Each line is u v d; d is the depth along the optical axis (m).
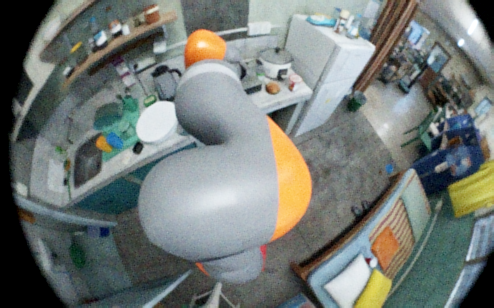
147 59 0.685
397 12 0.800
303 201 0.158
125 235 1.081
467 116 0.978
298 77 0.947
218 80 0.216
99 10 0.232
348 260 0.853
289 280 1.124
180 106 0.216
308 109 1.307
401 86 2.774
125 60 0.606
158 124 0.730
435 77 2.774
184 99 0.212
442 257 0.404
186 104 0.210
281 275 1.146
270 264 1.192
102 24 0.317
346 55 0.800
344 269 0.820
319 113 1.481
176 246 0.112
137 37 0.550
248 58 1.155
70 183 0.523
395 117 2.276
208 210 0.113
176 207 0.107
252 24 0.859
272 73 0.996
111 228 1.064
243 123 0.192
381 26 1.123
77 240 0.775
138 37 0.555
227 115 0.199
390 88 2.733
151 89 0.913
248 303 0.980
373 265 0.746
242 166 0.141
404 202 1.050
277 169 0.154
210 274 0.345
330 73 0.919
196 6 0.594
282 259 1.221
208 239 0.113
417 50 2.872
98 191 0.657
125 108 0.837
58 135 0.472
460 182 0.504
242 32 0.914
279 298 1.026
